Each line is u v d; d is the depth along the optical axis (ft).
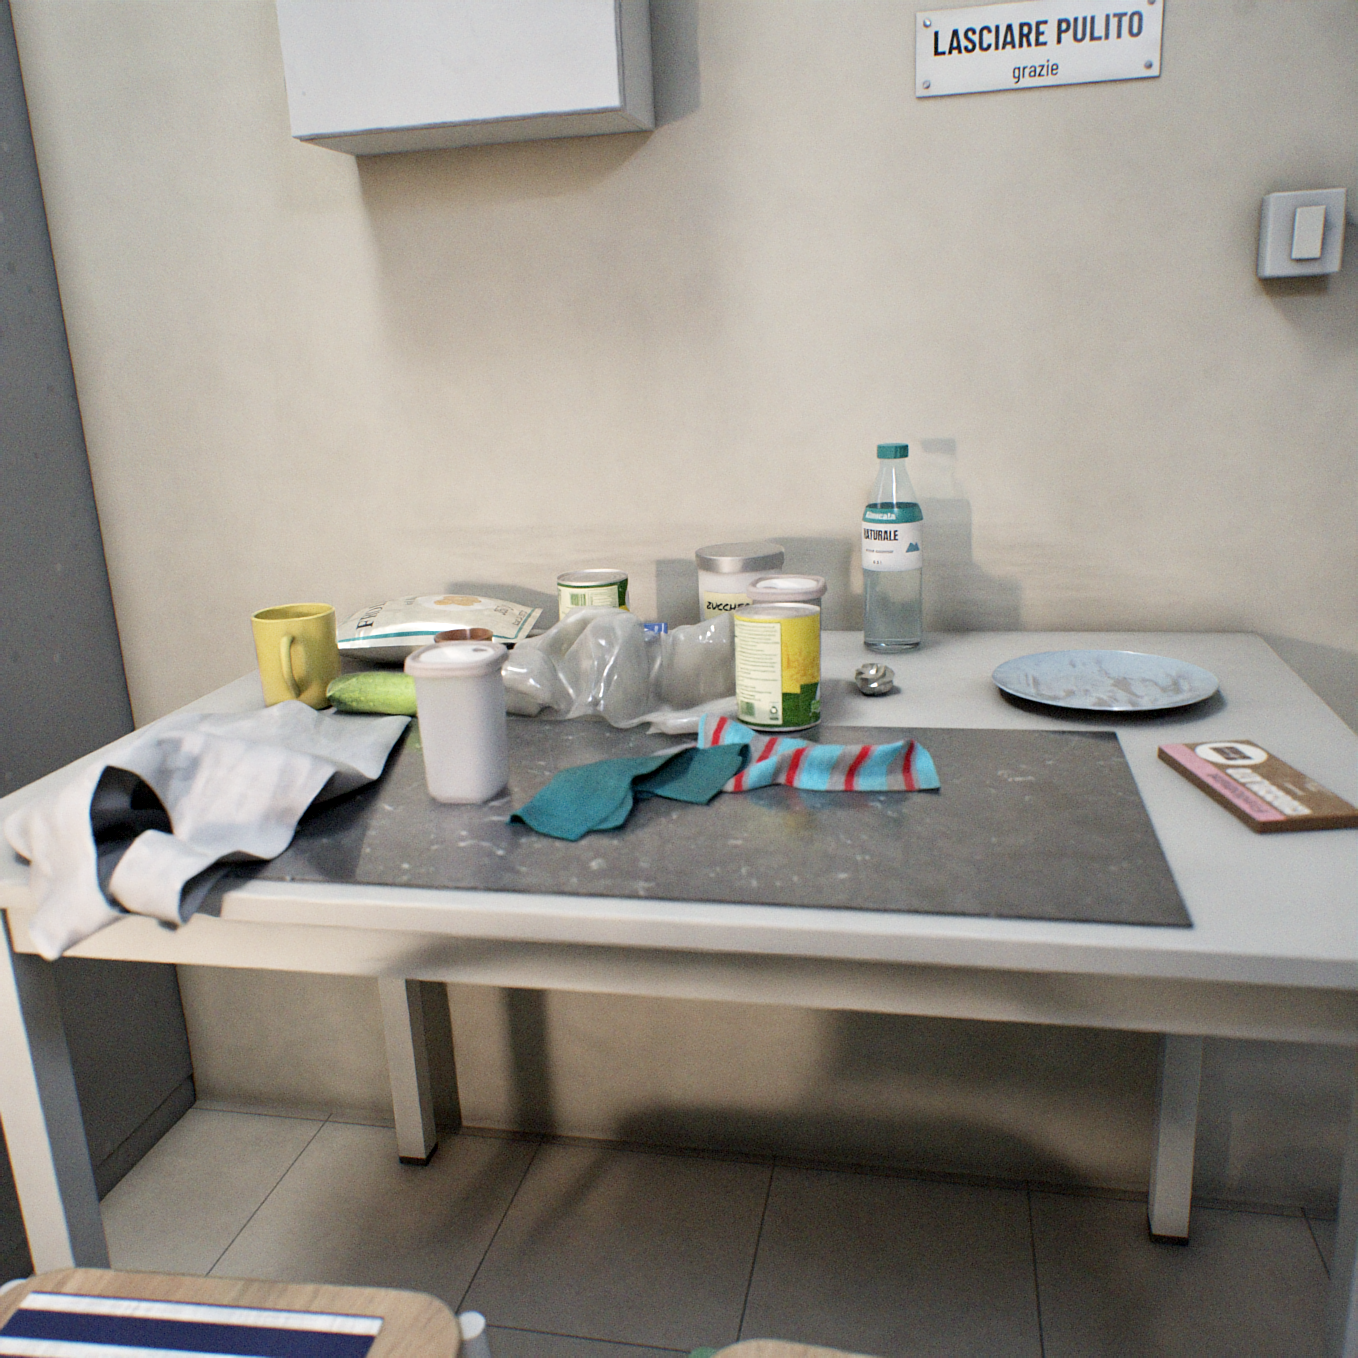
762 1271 4.863
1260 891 2.478
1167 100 4.088
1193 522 4.431
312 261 4.866
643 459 4.800
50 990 3.209
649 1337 4.572
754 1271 4.865
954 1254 4.900
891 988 2.591
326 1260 5.042
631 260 4.602
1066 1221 5.047
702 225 4.514
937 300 4.412
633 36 4.122
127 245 5.014
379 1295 2.811
